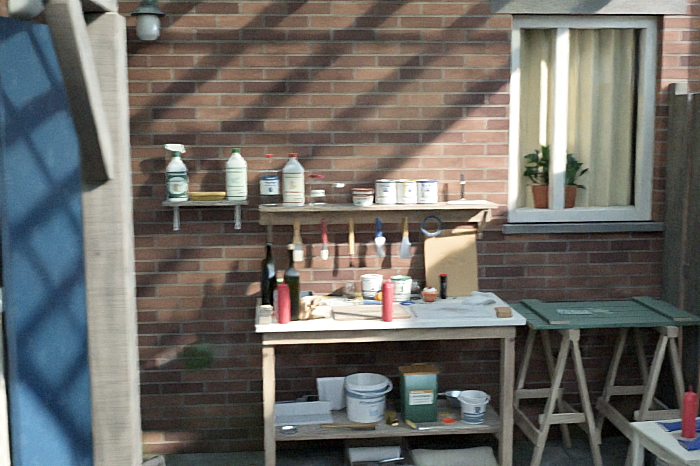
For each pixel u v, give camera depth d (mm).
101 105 1688
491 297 4435
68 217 3738
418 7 4339
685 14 4462
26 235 3400
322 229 4395
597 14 4452
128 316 1840
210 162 4350
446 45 4376
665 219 4577
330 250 4461
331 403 4396
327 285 4484
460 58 4391
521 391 4495
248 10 4269
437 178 4461
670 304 4439
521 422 4318
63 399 3719
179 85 4287
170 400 4491
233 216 4395
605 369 4678
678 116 4411
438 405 4518
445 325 3935
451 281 4457
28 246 3416
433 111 4414
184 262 4404
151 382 4470
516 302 4585
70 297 3767
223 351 4482
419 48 4366
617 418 4335
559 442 4653
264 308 4047
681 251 4408
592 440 4115
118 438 1870
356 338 3958
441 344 4579
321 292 4486
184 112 4306
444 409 4448
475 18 4371
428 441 4640
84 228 1805
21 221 3362
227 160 4356
